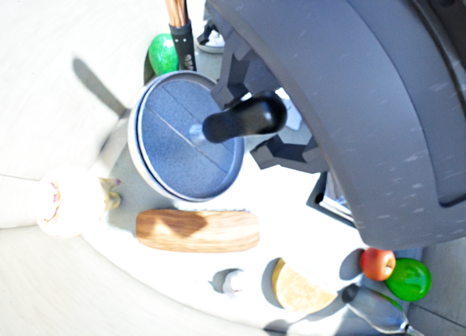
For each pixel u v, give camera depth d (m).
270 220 0.242
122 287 0.161
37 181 0.149
